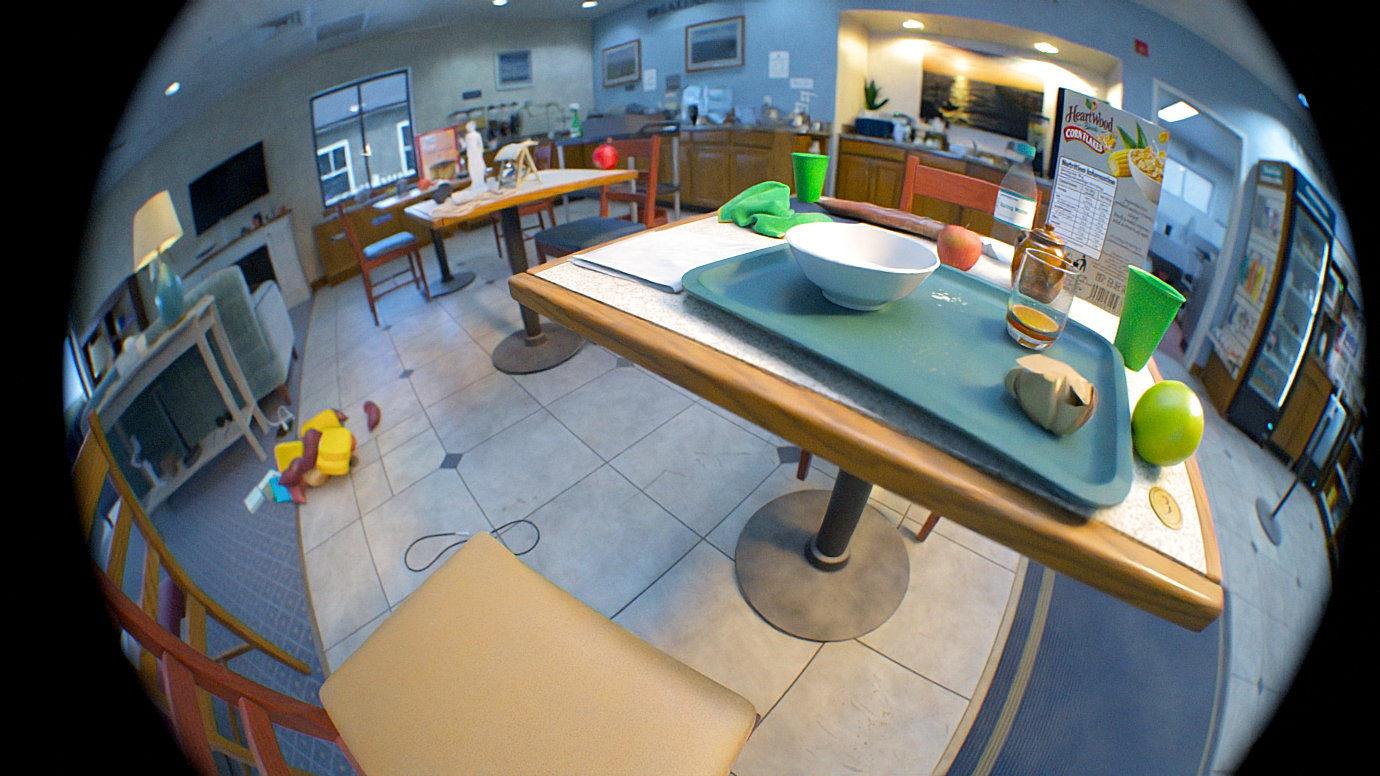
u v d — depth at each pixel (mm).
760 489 1130
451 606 358
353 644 596
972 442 221
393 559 840
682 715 293
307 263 2834
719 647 755
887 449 219
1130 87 1208
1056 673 559
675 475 1173
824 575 860
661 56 3810
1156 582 113
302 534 813
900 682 651
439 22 2596
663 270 434
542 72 4068
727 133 3183
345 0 1140
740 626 797
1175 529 133
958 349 306
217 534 641
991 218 2647
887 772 485
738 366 287
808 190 788
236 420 875
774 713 626
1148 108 1180
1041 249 379
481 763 217
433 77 3054
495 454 1215
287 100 1744
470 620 348
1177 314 2595
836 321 340
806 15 2625
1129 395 255
